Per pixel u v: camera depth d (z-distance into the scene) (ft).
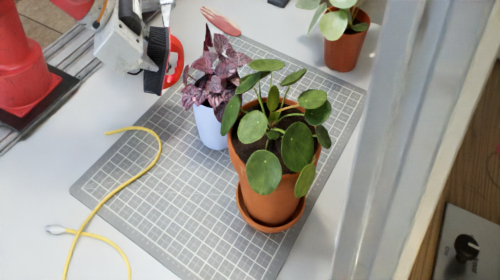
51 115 3.321
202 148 3.098
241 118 2.520
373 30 4.047
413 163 0.549
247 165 2.190
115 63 2.625
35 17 9.436
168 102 3.405
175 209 2.767
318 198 2.835
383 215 0.651
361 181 0.609
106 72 3.650
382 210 0.647
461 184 2.587
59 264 2.541
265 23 4.124
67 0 2.387
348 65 3.609
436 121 0.504
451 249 2.284
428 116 0.506
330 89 3.507
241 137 2.237
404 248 0.634
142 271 2.509
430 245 2.329
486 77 0.452
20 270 2.520
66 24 9.287
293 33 4.021
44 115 3.293
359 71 3.668
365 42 3.929
